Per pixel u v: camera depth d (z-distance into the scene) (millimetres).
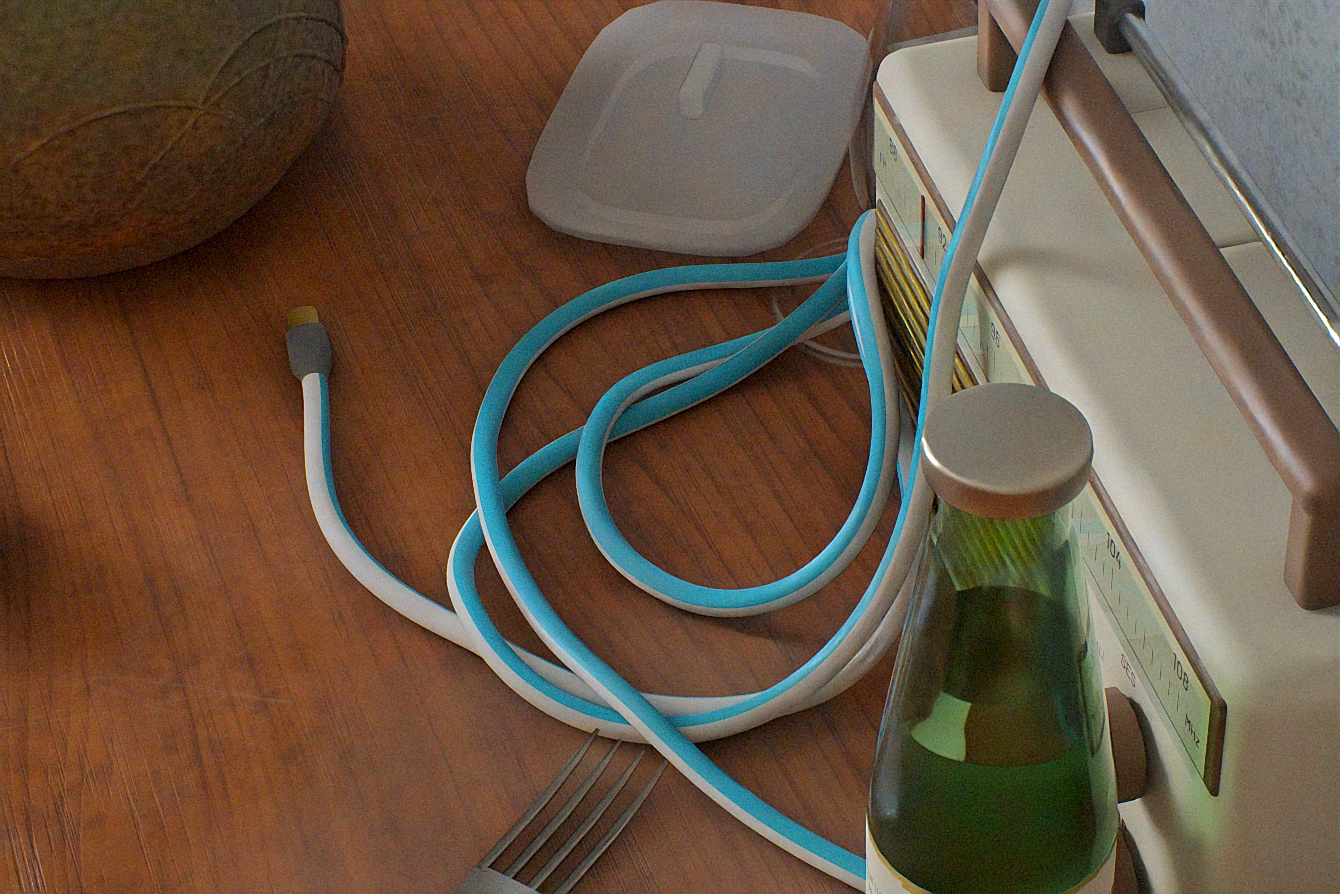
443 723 817
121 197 917
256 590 857
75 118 903
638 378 898
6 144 904
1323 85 840
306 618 848
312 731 817
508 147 1005
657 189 985
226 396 918
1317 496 633
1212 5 894
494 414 896
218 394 919
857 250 839
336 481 889
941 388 763
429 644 839
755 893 771
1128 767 692
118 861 786
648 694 812
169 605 854
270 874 781
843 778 798
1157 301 729
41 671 837
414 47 1049
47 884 781
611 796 790
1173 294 687
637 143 1004
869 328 823
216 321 944
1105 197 759
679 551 862
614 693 803
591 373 920
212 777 806
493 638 820
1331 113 839
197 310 948
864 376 915
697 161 995
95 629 848
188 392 920
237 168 934
